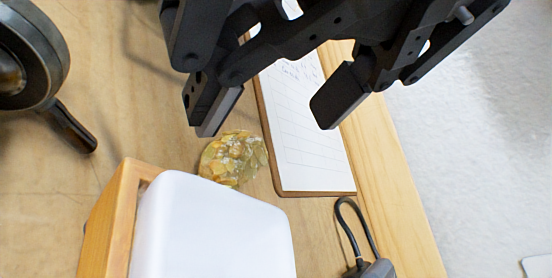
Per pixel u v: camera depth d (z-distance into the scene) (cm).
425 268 42.7
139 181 11.7
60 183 12.8
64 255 12.0
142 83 18.5
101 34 17.2
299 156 32.5
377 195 47.2
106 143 15.1
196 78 12.9
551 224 39.1
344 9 9.8
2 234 10.7
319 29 10.2
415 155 47.7
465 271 42.3
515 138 42.3
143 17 20.5
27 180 11.9
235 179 18.0
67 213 12.6
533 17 43.6
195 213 13.1
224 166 17.7
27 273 10.9
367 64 16.4
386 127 48.3
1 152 11.5
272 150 28.4
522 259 39.6
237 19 11.9
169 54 9.7
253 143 20.3
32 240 11.3
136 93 17.8
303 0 10.7
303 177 31.5
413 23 11.8
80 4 16.7
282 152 29.5
